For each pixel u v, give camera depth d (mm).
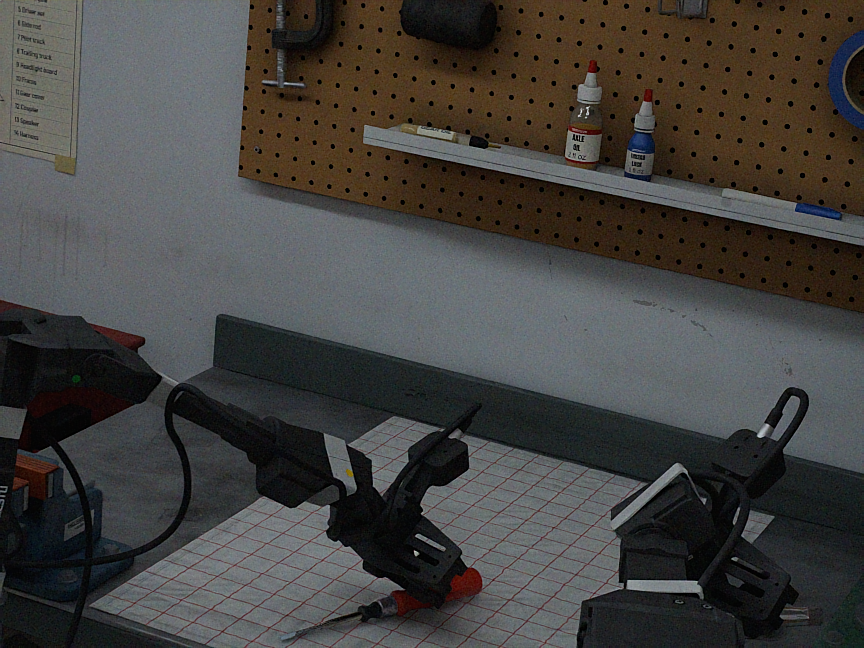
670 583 1330
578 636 1247
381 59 2417
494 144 2369
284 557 2094
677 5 2154
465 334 2482
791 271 2257
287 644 1910
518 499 2302
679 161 2284
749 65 2222
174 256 2643
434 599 1959
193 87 2567
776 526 2303
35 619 1966
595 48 2295
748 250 2274
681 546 1418
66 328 1693
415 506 1922
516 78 2346
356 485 1834
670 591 1314
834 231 2124
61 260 2725
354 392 2549
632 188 2211
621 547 1433
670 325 2361
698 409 2371
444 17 2303
